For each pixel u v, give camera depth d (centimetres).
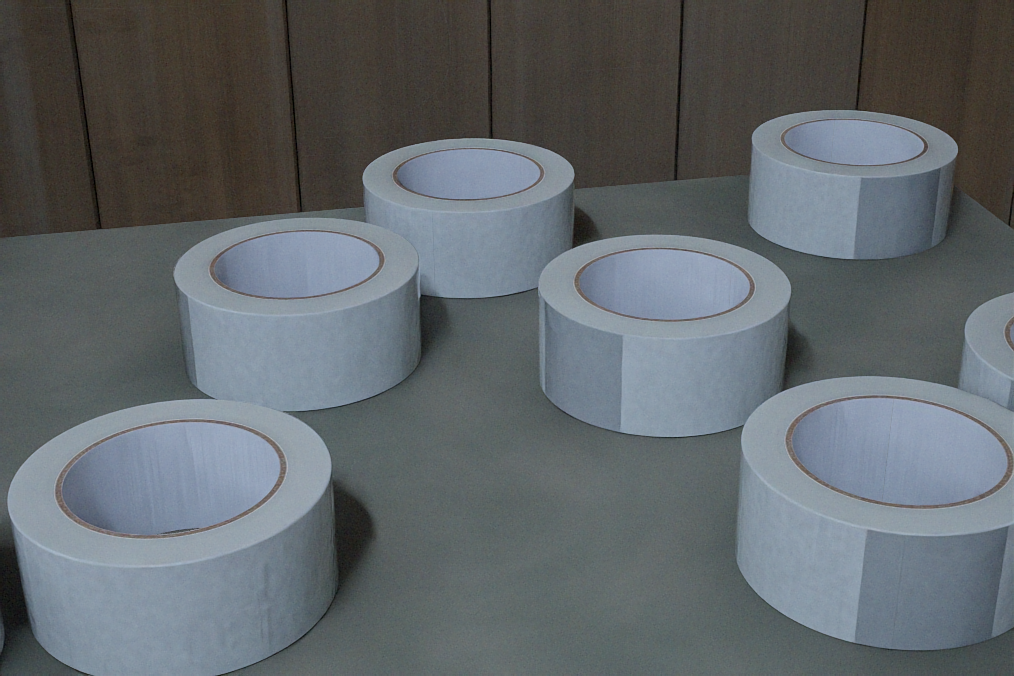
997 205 124.3
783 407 59.3
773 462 55.6
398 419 68.5
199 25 105.1
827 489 53.9
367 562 58.6
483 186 87.1
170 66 105.8
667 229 88.0
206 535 51.7
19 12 102.2
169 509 60.2
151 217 110.2
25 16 102.4
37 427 68.2
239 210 111.3
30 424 68.4
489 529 60.6
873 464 61.2
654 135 115.5
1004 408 59.0
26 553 52.3
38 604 52.9
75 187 108.1
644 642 54.1
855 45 115.7
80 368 73.2
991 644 53.8
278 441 57.3
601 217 89.7
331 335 67.9
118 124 106.8
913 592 52.4
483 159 86.4
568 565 58.3
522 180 85.6
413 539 60.0
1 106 104.6
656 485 63.4
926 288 80.4
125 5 103.5
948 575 52.1
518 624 55.1
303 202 112.2
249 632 52.5
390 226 79.7
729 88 115.1
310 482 54.7
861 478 61.5
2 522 61.3
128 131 107.2
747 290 70.1
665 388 65.7
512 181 86.2
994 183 123.4
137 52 105.0
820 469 60.6
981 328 65.2
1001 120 121.0
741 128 116.7
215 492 60.0
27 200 107.8
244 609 52.0
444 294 79.8
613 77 112.8
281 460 56.1
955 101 119.5
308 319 67.3
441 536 60.1
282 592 52.9
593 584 57.2
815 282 81.2
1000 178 123.3
